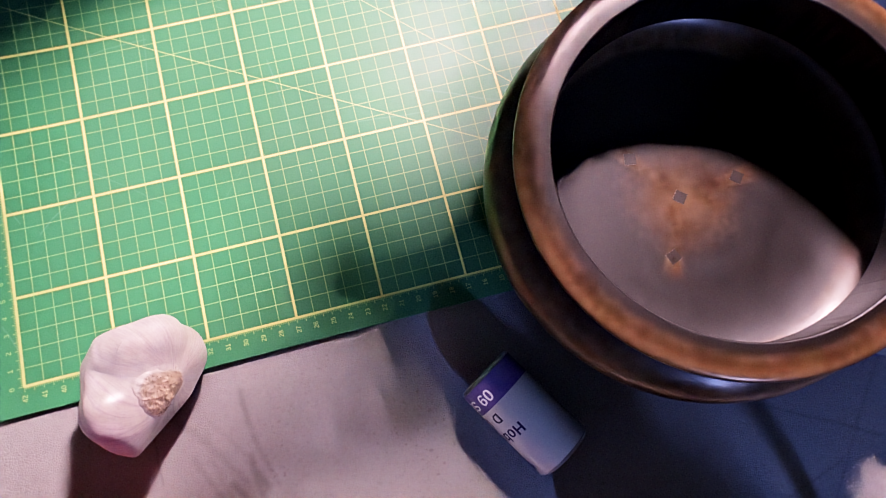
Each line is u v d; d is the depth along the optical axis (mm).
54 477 353
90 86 401
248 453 357
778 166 364
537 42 411
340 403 363
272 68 405
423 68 406
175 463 355
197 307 371
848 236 351
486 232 383
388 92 402
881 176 350
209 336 368
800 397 366
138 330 320
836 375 369
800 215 358
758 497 354
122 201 385
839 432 362
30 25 410
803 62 364
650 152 363
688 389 303
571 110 365
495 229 320
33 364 364
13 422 360
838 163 360
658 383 303
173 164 391
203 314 370
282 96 401
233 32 410
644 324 274
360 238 381
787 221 357
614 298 276
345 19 413
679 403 365
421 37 411
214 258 378
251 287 374
